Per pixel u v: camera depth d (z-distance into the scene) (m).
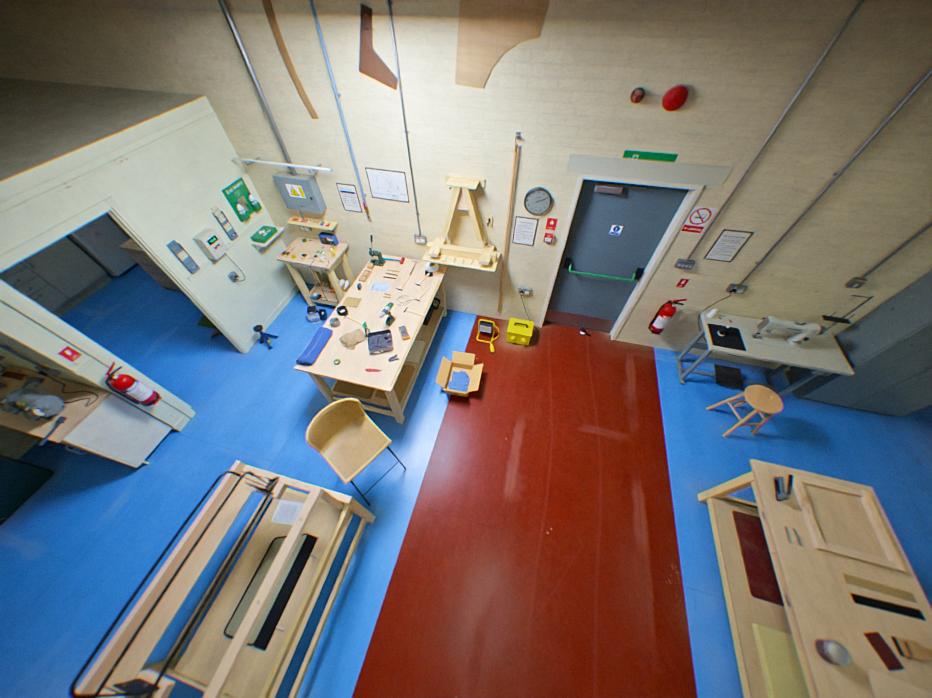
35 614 2.667
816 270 2.955
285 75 2.861
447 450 3.419
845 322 3.144
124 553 2.910
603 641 2.492
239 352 4.276
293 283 4.859
